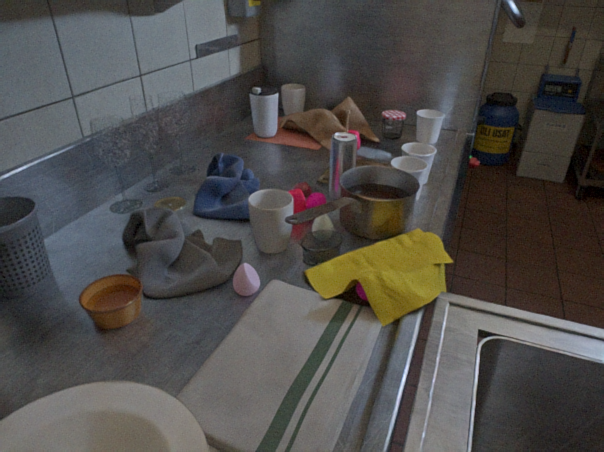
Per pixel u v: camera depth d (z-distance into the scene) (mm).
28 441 411
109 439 430
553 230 2588
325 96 1525
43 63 797
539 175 3170
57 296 708
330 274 761
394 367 576
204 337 636
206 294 717
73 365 589
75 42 851
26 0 744
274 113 1297
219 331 647
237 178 986
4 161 766
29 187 798
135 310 653
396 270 772
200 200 959
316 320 663
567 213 2766
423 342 1817
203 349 617
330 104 1533
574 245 2452
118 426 433
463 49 1297
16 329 644
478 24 1251
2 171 760
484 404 684
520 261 2317
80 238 854
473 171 3299
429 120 1276
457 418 505
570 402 625
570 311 1986
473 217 2708
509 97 3227
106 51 925
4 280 676
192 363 595
